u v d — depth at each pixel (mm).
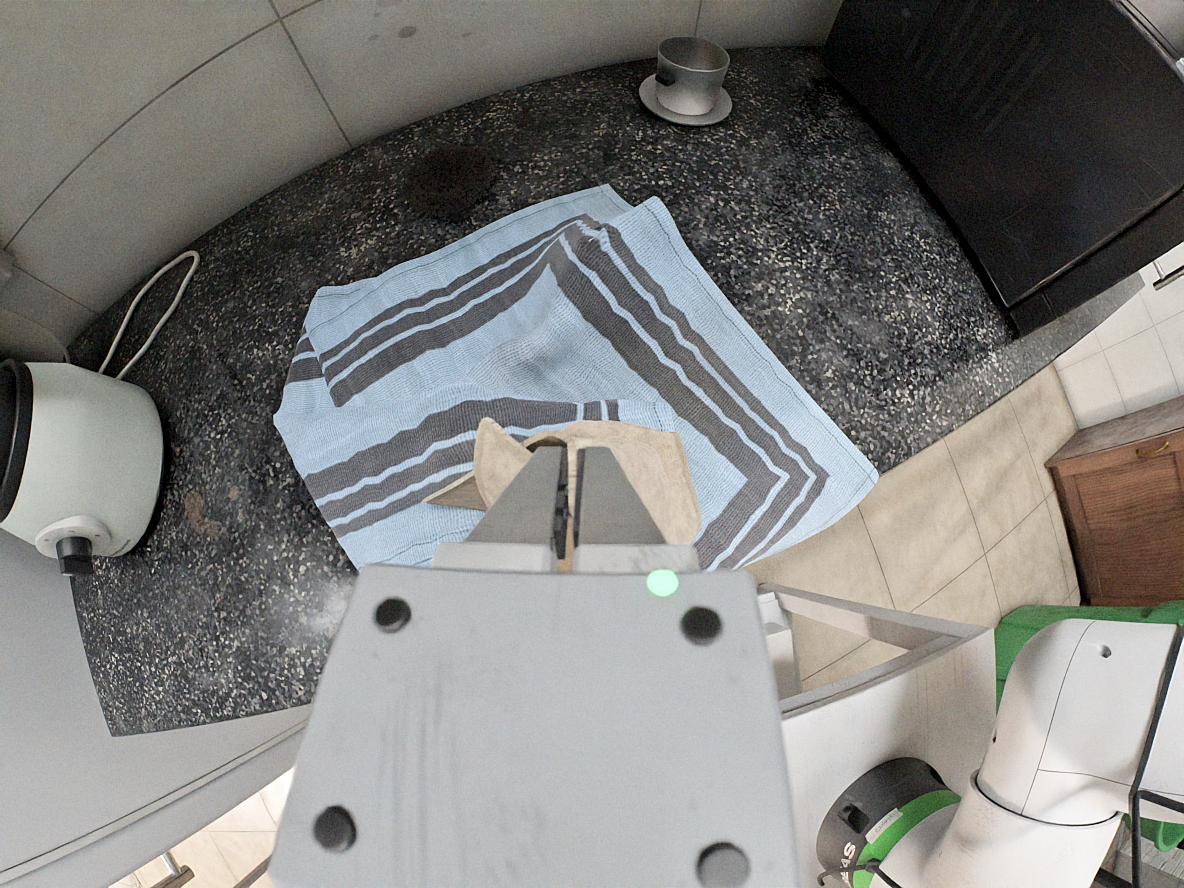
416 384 298
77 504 208
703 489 296
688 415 304
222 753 428
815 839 315
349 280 339
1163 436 610
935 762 325
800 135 370
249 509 300
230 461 308
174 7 154
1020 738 171
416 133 374
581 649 61
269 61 251
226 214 373
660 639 61
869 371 316
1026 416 1162
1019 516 1092
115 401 253
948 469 1132
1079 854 92
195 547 293
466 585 70
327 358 298
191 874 267
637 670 58
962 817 184
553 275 290
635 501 108
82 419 213
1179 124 79
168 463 309
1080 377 1086
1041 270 260
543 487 113
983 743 324
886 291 331
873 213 349
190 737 390
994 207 281
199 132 270
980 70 216
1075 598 1016
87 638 271
